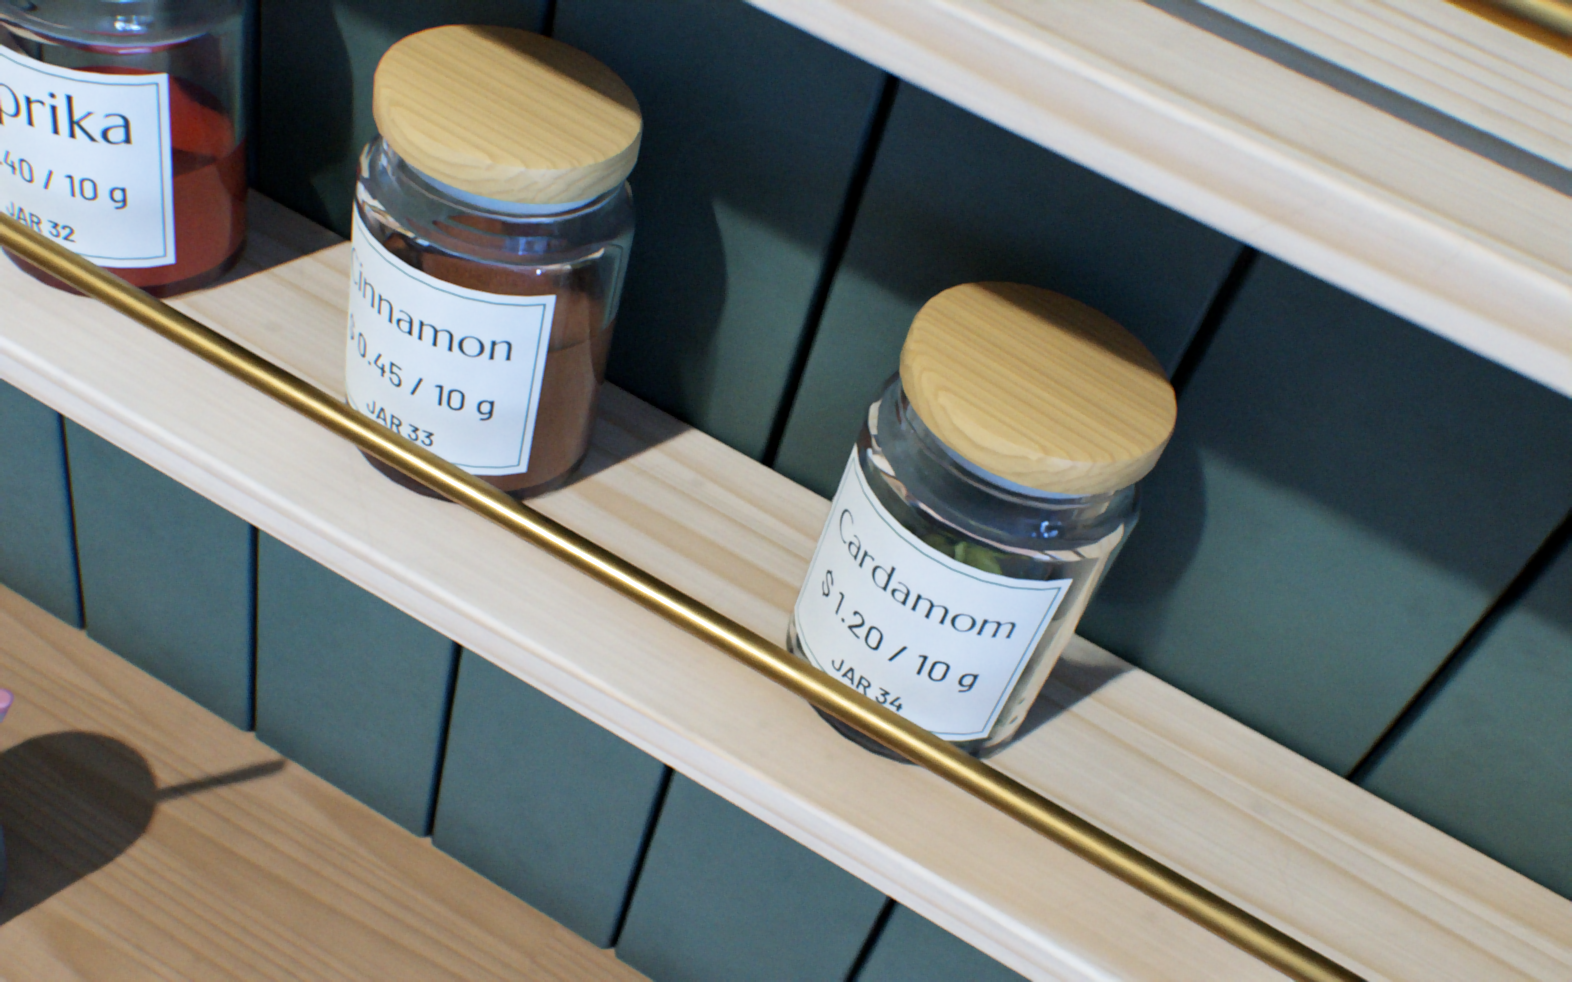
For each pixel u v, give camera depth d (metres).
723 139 0.406
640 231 0.436
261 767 0.690
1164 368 0.385
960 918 0.374
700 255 0.431
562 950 0.663
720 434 0.465
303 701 0.660
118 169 0.409
